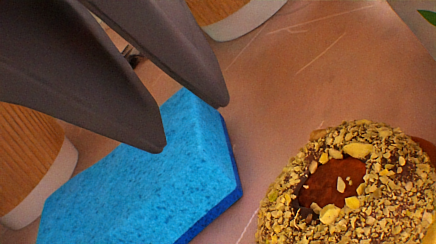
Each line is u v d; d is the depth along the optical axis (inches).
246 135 10.35
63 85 3.72
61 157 14.52
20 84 3.55
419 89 8.05
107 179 10.22
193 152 8.82
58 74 3.74
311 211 6.02
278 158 9.22
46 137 14.26
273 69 11.38
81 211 10.03
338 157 6.34
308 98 9.84
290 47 11.54
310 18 11.83
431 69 8.16
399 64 8.76
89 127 3.97
